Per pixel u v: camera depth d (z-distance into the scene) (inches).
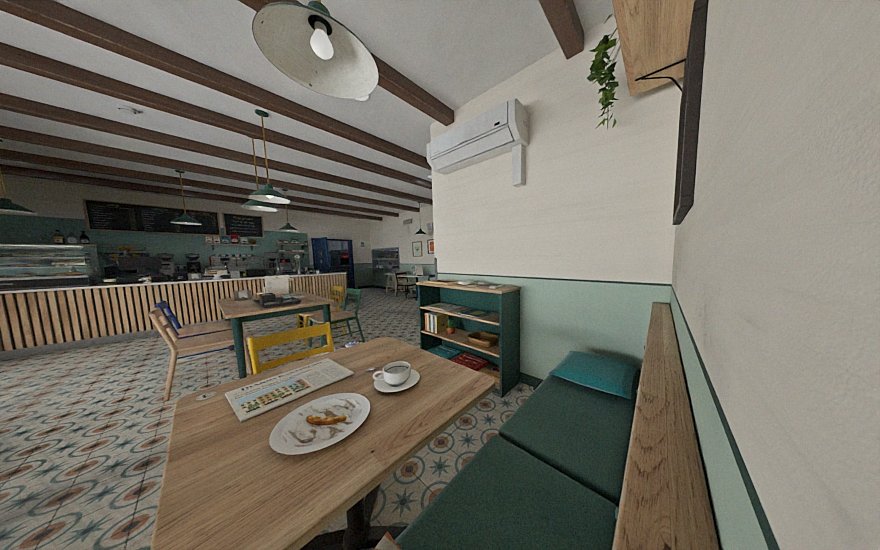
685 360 18.77
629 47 33.47
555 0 41.35
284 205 203.84
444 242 86.33
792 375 4.29
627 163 48.22
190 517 14.23
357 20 48.08
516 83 62.64
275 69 60.23
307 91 68.23
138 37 50.84
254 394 26.65
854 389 2.96
